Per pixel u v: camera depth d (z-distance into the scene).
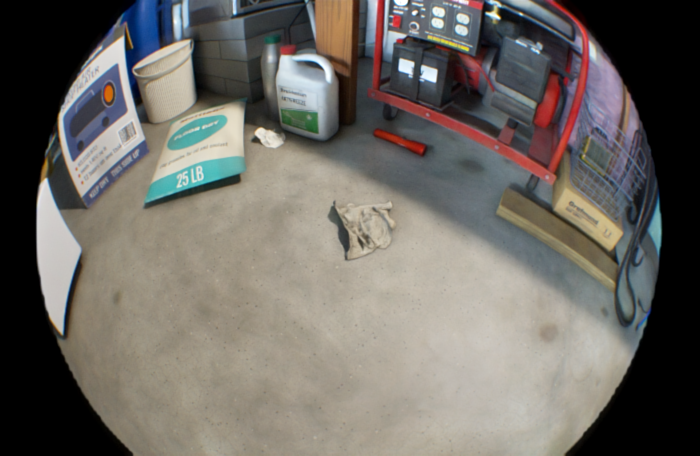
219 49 0.953
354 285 0.591
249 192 0.751
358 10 0.648
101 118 0.614
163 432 0.344
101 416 0.269
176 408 0.393
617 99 0.604
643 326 0.401
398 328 0.534
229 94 1.127
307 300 0.568
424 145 0.831
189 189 0.762
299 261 0.624
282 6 0.923
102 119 0.621
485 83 0.754
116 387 0.376
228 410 0.413
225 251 0.634
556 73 0.581
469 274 0.608
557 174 0.788
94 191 0.725
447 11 0.555
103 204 0.731
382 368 0.484
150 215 0.699
